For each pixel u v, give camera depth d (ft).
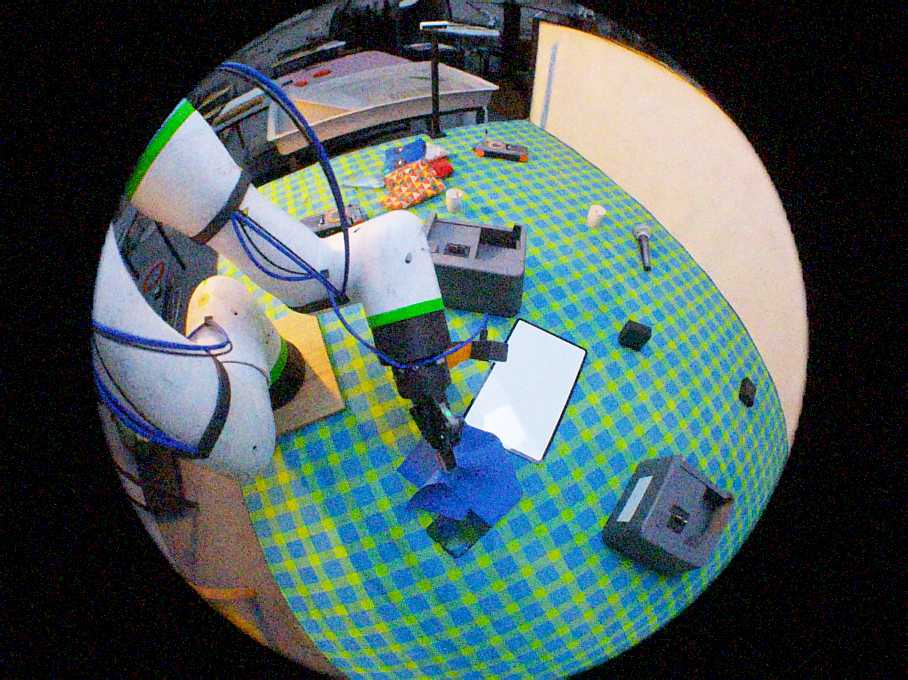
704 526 1.326
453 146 3.512
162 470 3.680
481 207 2.883
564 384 1.993
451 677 1.044
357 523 1.598
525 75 13.011
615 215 2.909
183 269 6.569
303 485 1.692
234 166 0.889
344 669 1.008
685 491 1.349
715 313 2.326
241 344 1.252
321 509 1.627
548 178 3.184
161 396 0.627
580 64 2.590
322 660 2.607
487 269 1.991
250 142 8.497
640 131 2.506
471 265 2.006
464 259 2.032
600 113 2.855
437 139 3.617
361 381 2.034
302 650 2.670
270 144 8.108
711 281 2.523
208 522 3.747
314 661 2.531
